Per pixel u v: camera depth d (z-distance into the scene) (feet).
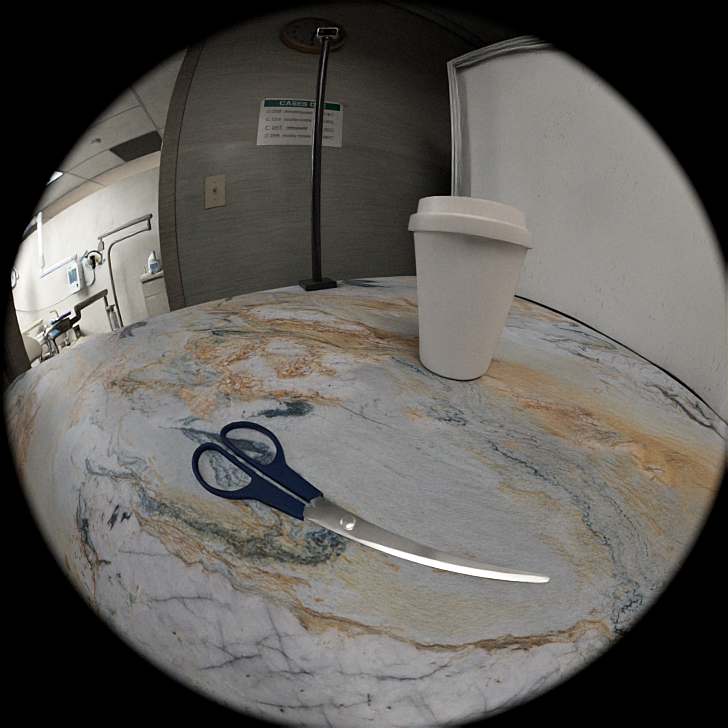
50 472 0.167
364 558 0.244
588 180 0.790
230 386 0.553
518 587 0.181
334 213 2.500
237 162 1.691
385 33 1.059
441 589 0.201
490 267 0.420
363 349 0.736
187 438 0.390
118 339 0.861
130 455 0.316
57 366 0.585
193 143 1.305
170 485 0.291
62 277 3.616
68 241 3.208
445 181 2.888
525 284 1.534
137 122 1.869
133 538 0.183
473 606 0.173
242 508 0.289
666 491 0.194
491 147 1.262
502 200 1.401
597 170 0.688
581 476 0.312
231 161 1.652
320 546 0.255
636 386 0.554
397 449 0.409
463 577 0.211
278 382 0.576
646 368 0.683
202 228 1.876
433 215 0.410
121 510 0.212
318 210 1.249
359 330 0.865
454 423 0.464
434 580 0.213
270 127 1.610
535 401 0.517
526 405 0.505
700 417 0.315
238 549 0.231
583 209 0.930
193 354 0.700
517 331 0.929
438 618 0.167
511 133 1.042
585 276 1.101
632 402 0.478
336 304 1.148
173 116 0.936
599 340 0.938
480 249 0.403
